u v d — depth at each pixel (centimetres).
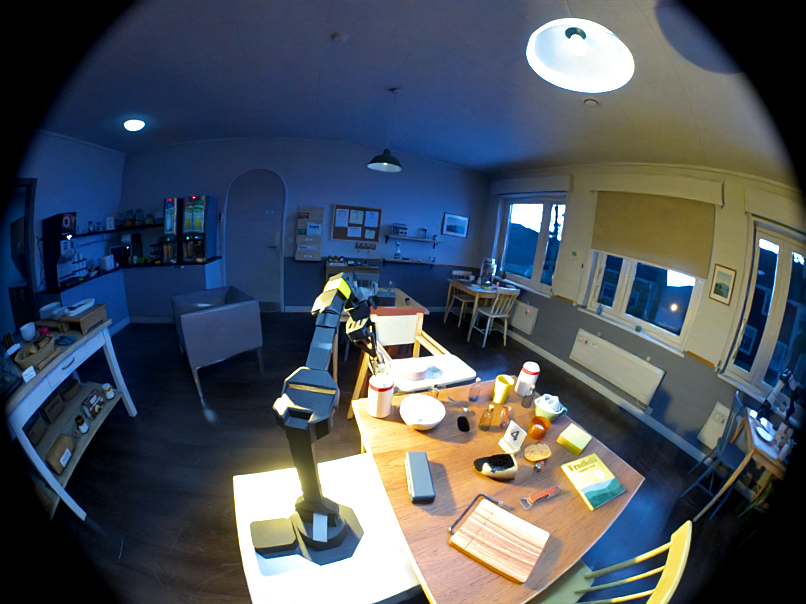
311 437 34.0
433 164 369.6
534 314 321.4
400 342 154.2
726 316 90.0
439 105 185.2
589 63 34.0
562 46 33.5
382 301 58.9
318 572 33.9
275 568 31.5
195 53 64.0
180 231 233.9
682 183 112.5
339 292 55.2
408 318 151.0
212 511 72.6
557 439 69.0
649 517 67.7
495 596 23.8
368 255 384.3
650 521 64.5
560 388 234.7
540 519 41.4
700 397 108.0
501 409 87.7
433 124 231.3
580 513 40.2
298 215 326.0
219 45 67.5
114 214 183.7
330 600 27.2
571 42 28.4
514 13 55.5
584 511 40.5
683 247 129.5
